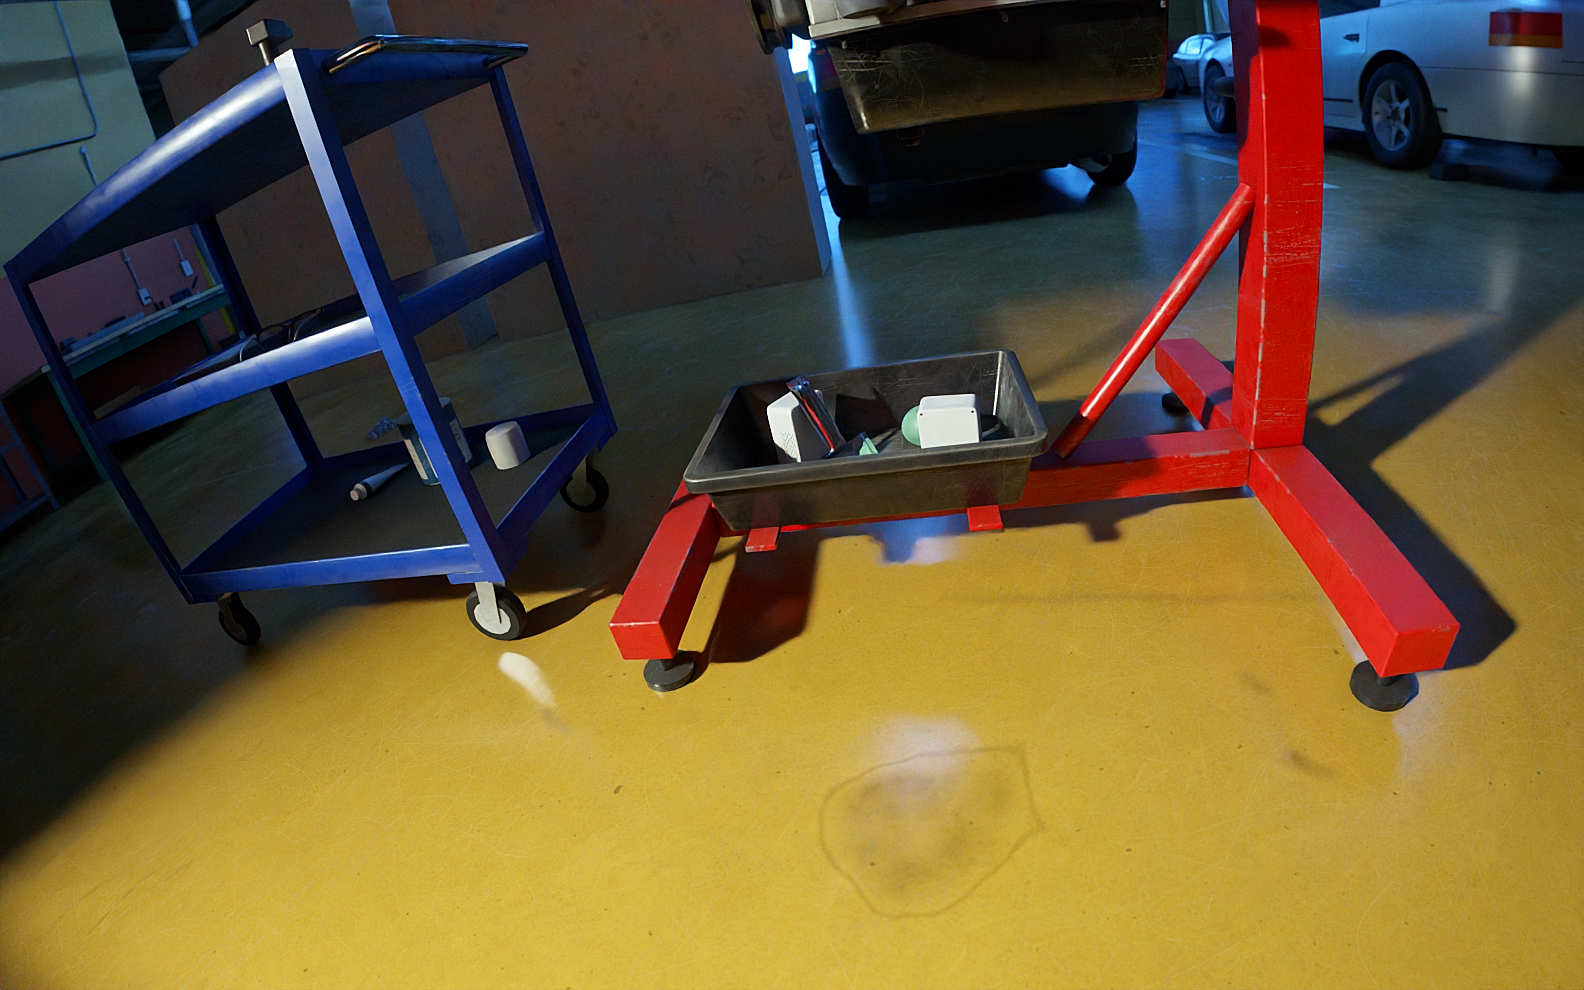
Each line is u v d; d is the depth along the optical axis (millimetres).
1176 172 3585
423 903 690
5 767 1078
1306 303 724
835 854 654
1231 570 835
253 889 735
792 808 714
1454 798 482
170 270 4527
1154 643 773
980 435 913
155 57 5558
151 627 1480
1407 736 555
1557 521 696
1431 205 2227
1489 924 381
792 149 2460
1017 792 661
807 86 19437
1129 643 784
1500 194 2275
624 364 2265
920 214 3570
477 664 1055
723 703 872
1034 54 608
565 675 987
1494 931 375
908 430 1013
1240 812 563
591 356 1271
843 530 1141
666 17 2253
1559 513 706
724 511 934
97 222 755
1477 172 2753
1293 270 708
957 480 846
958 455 803
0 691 1401
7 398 3300
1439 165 2618
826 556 1091
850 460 836
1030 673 790
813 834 680
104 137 3837
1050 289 1998
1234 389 871
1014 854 604
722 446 1013
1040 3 553
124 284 4137
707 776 777
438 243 2952
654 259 2788
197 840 823
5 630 1802
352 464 1516
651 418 1775
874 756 747
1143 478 903
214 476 2609
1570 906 355
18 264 815
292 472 2272
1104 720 703
